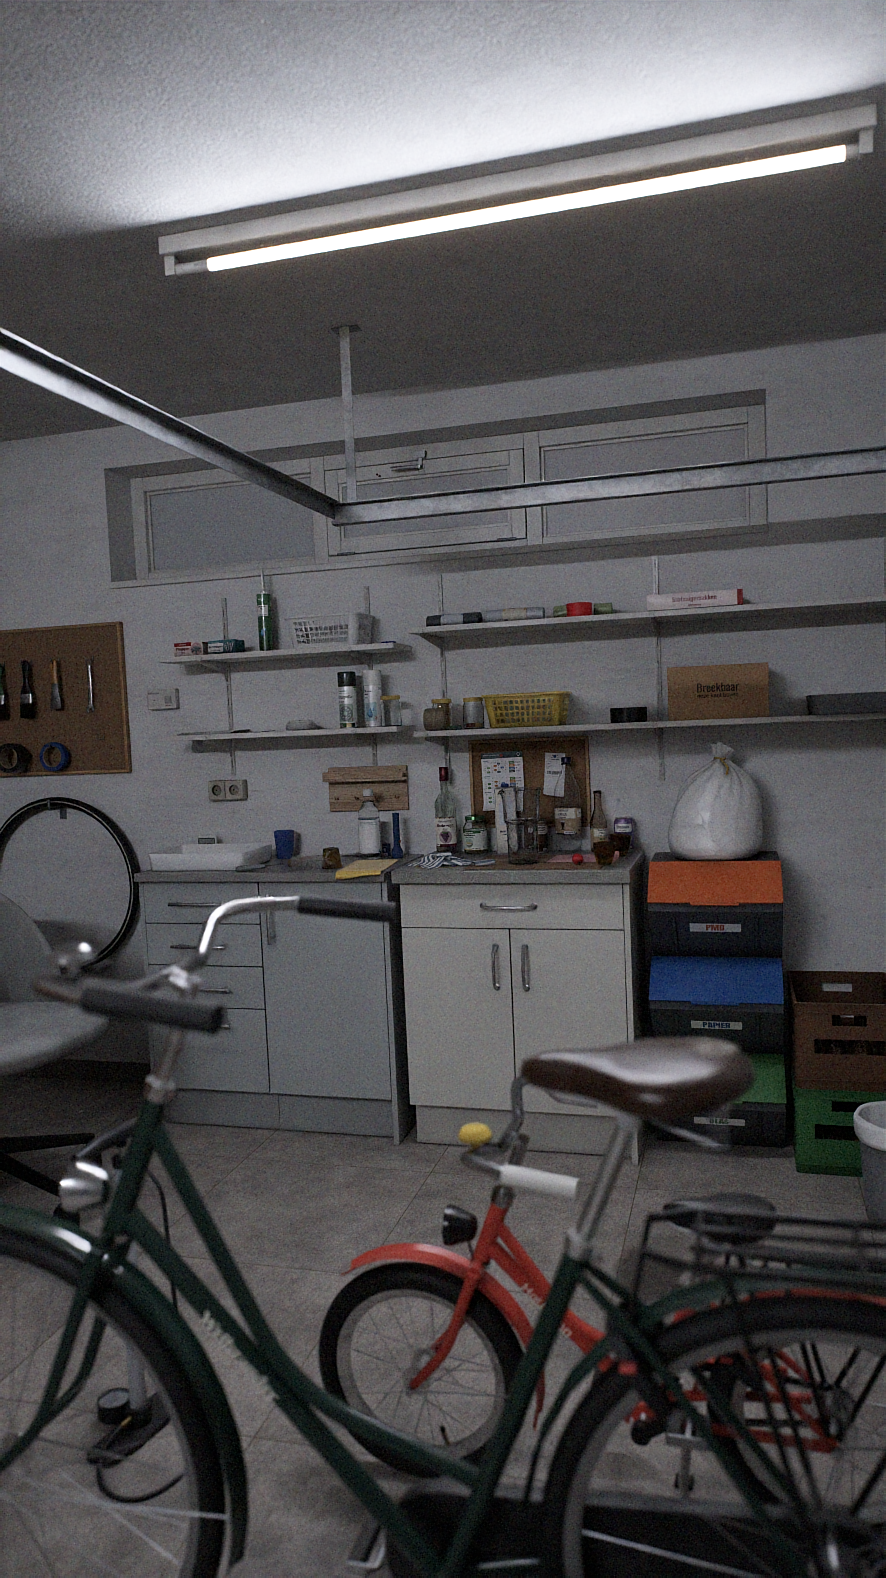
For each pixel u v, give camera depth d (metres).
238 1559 1.457
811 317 3.224
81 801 4.162
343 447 3.912
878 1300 1.711
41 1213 1.507
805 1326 1.193
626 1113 1.166
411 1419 2.121
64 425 3.999
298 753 3.945
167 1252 1.422
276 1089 3.594
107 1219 1.436
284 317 3.040
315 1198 3.131
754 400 3.544
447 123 2.088
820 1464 1.945
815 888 3.489
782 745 3.483
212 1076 3.656
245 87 1.941
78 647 4.134
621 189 2.234
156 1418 2.136
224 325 3.080
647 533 3.721
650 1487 1.906
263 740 3.979
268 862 3.790
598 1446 1.278
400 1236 2.877
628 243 2.658
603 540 3.567
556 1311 1.274
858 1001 3.449
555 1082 1.241
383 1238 2.869
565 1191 1.579
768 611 3.295
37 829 4.275
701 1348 1.232
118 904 4.201
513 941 3.301
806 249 2.740
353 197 2.365
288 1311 2.532
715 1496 1.877
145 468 4.093
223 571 4.166
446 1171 3.278
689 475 2.894
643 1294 2.536
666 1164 3.258
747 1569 1.282
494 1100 3.357
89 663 4.127
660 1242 2.782
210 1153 3.498
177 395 3.702
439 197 2.321
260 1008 3.587
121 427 4.038
